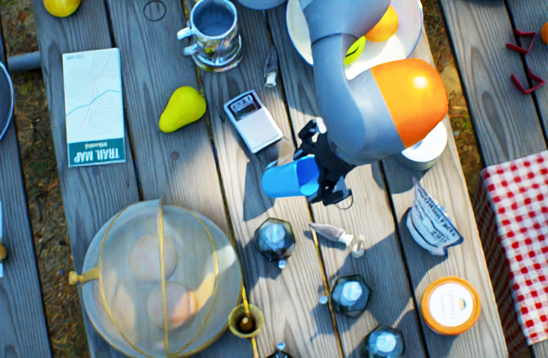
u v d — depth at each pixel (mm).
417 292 2221
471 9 2711
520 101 2650
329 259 2239
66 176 2286
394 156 2293
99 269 2088
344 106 1766
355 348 2194
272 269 2235
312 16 1824
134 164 2314
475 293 2148
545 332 2505
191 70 2343
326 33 1796
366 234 2252
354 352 2192
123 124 2312
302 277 2230
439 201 2268
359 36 1821
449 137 2303
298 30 2339
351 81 1801
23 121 3107
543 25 2700
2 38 2707
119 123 2308
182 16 2374
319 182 2012
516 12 2709
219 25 2345
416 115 1765
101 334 2163
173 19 2372
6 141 2632
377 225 2256
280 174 2078
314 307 2215
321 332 2202
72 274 2115
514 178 2601
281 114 2317
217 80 2337
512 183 2597
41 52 2356
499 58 2678
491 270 2724
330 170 1987
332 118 1788
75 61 2344
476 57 2679
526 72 2685
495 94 2655
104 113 2314
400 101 1762
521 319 2520
